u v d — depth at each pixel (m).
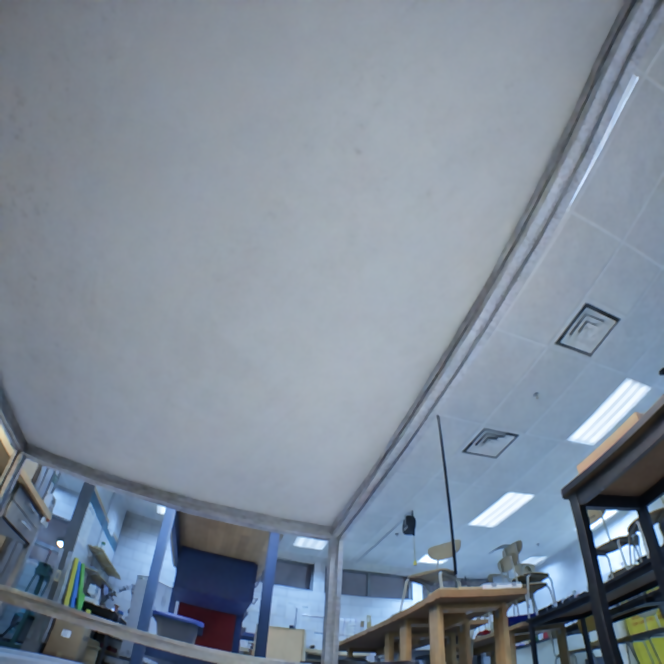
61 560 3.749
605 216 2.790
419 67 0.506
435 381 0.865
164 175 0.623
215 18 0.457
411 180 0.623
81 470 1.275
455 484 5.341
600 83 0.448
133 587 4.822
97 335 0.862
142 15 0.443
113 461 1.234
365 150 0.595
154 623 4.462
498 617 2.093
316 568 7.116
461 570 7.854
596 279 3.169
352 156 0.602
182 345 0.871
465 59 0.491
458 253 0.704
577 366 3.848
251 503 1.338
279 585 6.729
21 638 4.161
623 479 1.181
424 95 0.533
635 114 2.218
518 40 0.460
